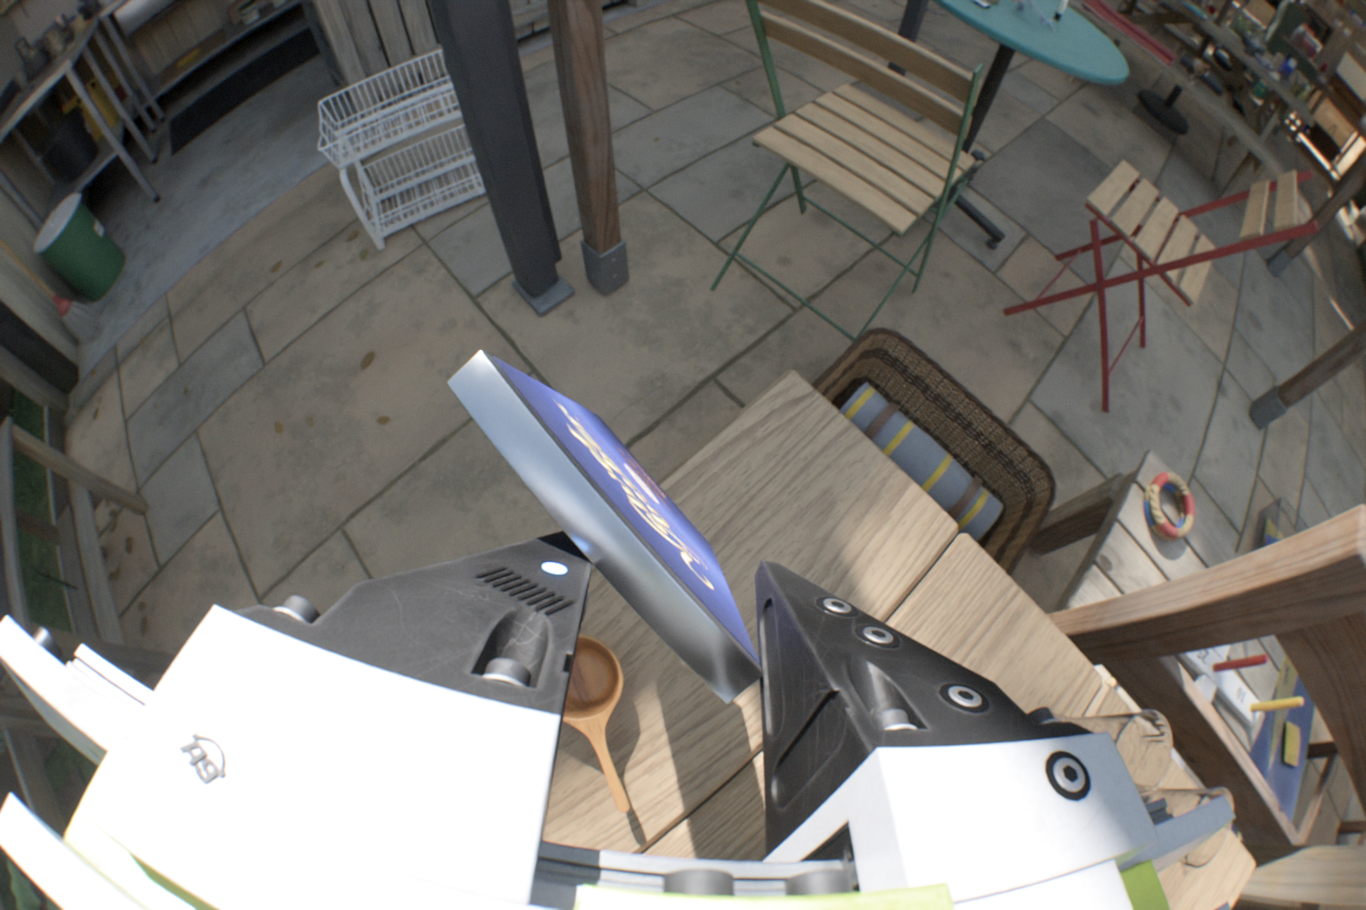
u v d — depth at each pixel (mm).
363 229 1503
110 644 662
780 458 371
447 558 1111
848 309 1414
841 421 384
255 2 2087
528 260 1242
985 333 1408
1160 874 231
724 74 1878
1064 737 58
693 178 1603
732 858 264
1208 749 366
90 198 1725
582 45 783
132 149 1881
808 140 1016
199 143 1804
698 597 103
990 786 51
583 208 1162
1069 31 934
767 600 109
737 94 1823
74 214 1120
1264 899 188
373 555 1103
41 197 1197
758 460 370
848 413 1145
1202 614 309
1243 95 1674
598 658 310
